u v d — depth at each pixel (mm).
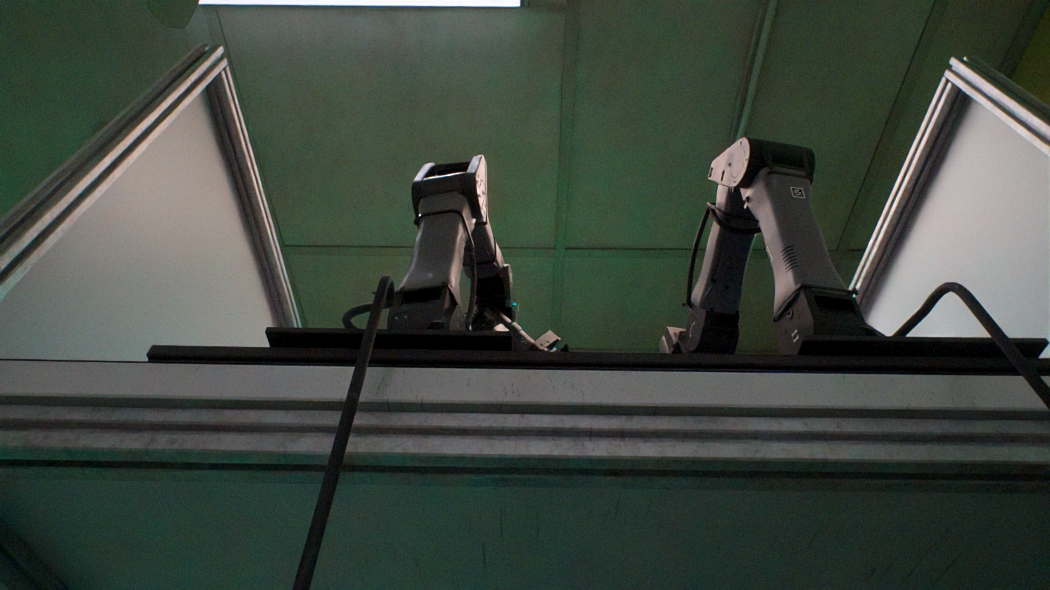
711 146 2478
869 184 2566
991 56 2251
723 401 441
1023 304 855
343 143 2482
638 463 420
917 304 1082
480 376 455
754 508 519
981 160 938
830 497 508
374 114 2405
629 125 2425
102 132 735
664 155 2504
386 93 2352
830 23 2183
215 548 568
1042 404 442
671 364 486
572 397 442
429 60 2273
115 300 761
